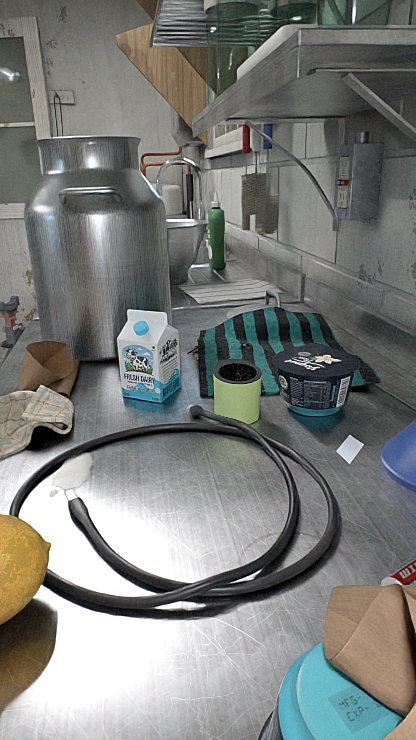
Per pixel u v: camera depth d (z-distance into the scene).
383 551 0.390
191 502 0.456
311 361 0.616
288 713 0.224
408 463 0.471
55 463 0.517
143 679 0.297
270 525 0.423
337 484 0.475
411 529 0.413
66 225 0.735
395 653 0.213
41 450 0.553
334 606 0.275
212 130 2.181
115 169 0.757
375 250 0.827
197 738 0.265
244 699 0.283
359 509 0.439
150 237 0.787
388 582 0.337
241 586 0.351
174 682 0.294
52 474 0.507
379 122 0.781
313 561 0.375
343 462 0.511
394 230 0.764
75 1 2.915
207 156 2.155
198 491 0.472
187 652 0.313
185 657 0.309
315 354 0.639
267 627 0.328
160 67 2.069
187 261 1.394
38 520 0.439
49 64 3.004
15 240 3.166
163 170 2.189
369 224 0.840
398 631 0.218
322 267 1.060
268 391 0.675
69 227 0.736
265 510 0.442
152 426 0.582
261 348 0.818
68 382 0.701
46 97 2.860
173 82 2.096
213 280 1.458
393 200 0.759
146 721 0.274
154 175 3.308
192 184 2.783
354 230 0.897
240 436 0.569
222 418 0.587
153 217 0.784
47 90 3.050
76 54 3.007
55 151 0.744
